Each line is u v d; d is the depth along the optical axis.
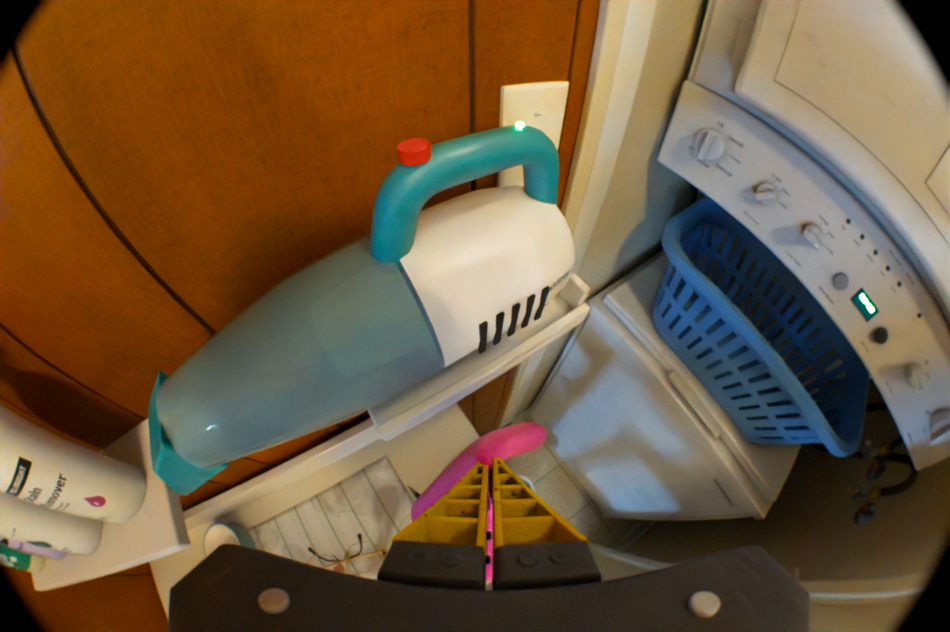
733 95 0.208
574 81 0.209
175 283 0.147
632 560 0.615
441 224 0.170
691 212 0.425
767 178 0.219
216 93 0.094
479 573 0.050
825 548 0.207
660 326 0.507
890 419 0.226
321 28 0.101
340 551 0.373
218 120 0.105
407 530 0.066
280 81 0.111
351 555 0.372
